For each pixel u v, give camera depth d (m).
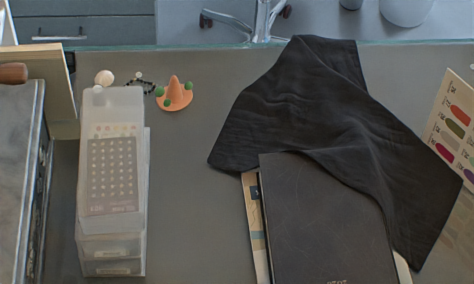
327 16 2.656
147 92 1.094
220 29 2.586
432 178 1.035
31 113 0.899
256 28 2.320
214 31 2.578
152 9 2.164
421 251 0.968
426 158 1.048
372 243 0.917
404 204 1.007
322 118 1.081
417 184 1.029
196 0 2.663
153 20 2.196
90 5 2.132
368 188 0.954
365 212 0.943
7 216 0.814
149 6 2.154
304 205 0.943
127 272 0.915
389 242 0.920
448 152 1.030
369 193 0.948
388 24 2.652
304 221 0.930
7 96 0.911
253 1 2.678
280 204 0.942
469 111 0.960
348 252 0.908
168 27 2.576
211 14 2.485
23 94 0.915
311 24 2.628
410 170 1.042
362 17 2.665
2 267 0.778
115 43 2.251
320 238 0.917
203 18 2.547
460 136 0.996
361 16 2.667
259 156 0.984
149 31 2.227
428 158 1.047
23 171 0.849
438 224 0.994
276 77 1.126
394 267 0.901
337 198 0.953
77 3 2.122
